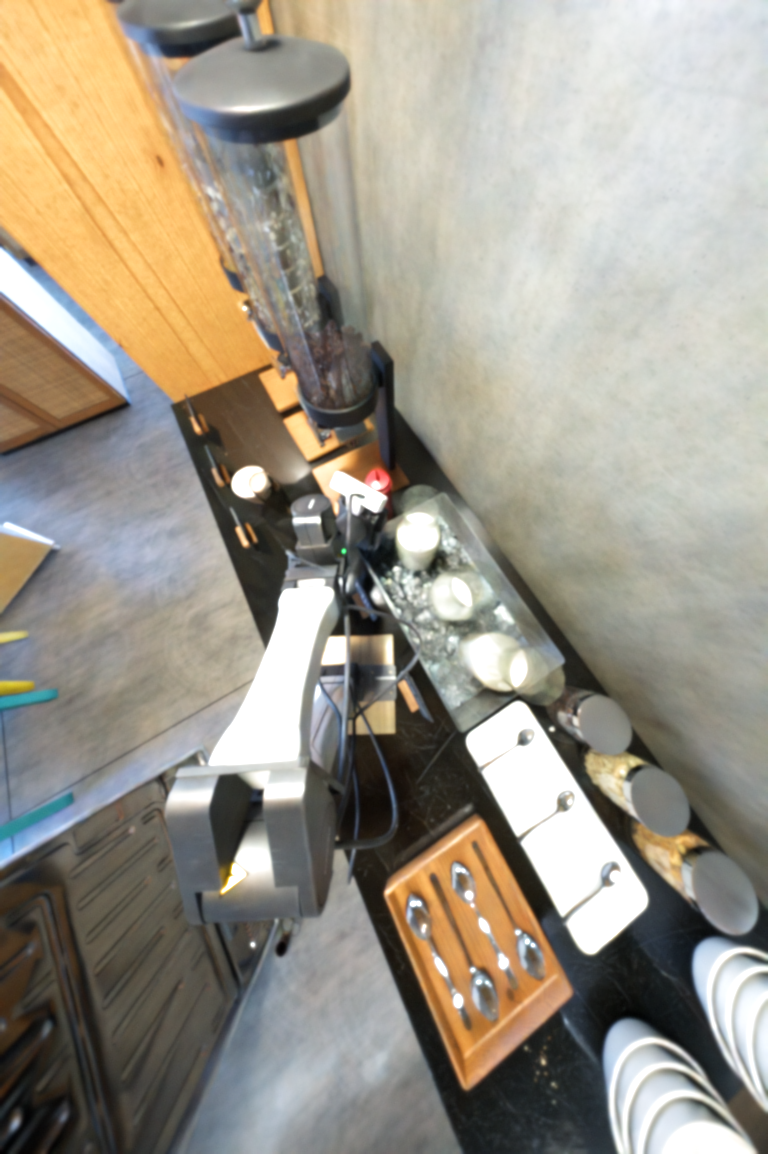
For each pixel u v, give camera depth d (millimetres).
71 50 424
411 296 518
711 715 384
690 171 188
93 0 405
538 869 479
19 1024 533
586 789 523
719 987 392
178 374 848
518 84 243
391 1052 981
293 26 448
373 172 449
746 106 160
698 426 248
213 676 1392
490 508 641
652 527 329
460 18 256
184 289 701
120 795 883
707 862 396
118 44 436
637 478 316
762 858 428
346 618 378
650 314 240
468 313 417
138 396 2009
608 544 397
